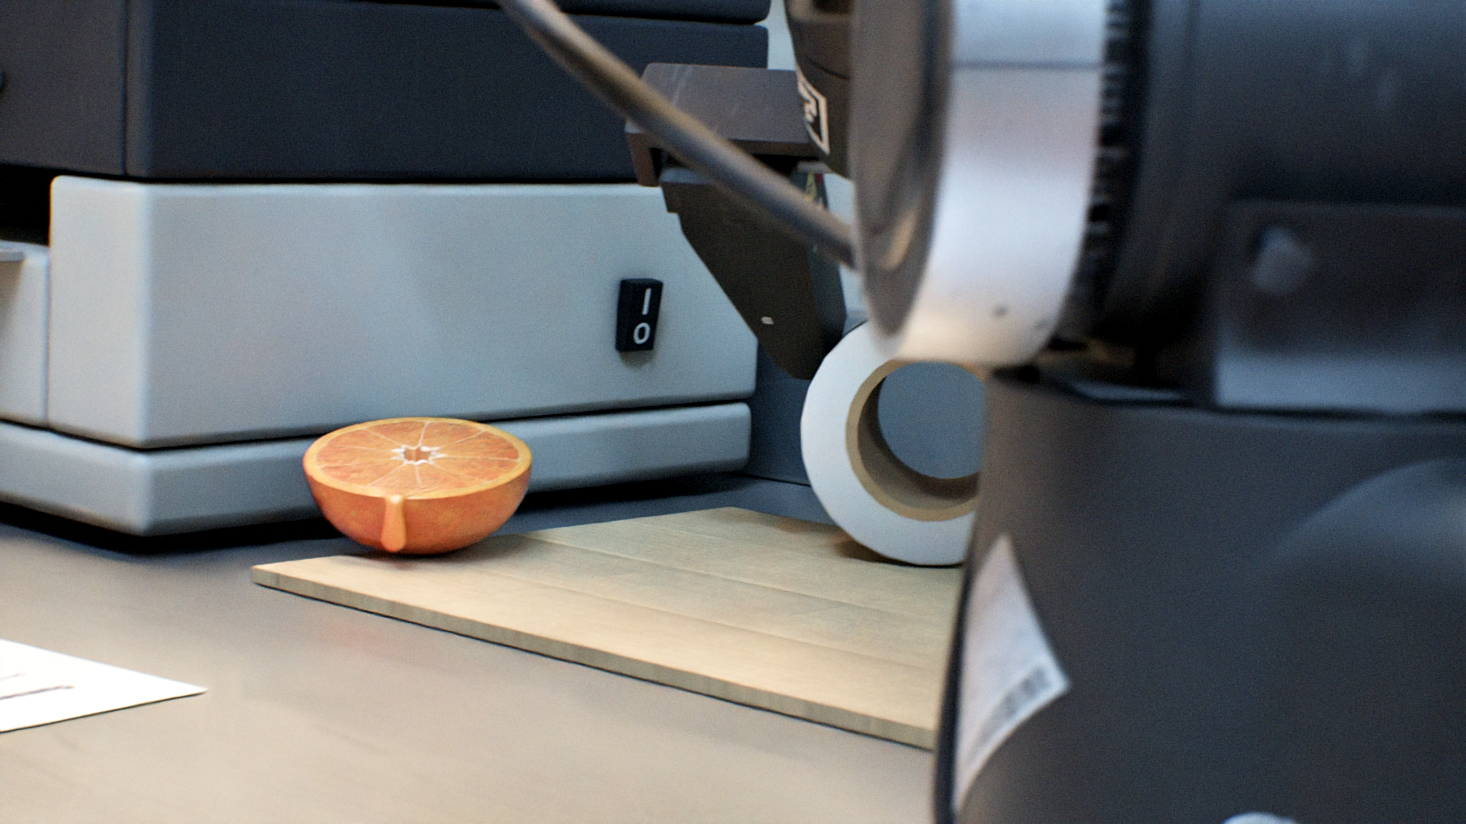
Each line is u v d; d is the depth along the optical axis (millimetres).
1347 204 260
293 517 759
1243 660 260
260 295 740
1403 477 255
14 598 670
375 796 500
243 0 724
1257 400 260
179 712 559
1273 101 256
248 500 745
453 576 696
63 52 729
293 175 744
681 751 542
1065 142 253
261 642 630
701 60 852
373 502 700
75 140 728
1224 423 259
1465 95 257
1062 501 271
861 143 294
